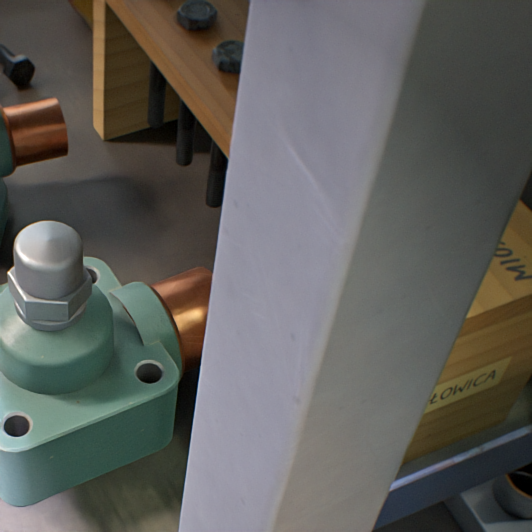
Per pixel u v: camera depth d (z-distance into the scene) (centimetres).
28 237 41.8
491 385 46.3
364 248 18.1
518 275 41.6
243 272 21.8
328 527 27.4
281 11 17.0
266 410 23.2
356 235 17.7
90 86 65.1
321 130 17.1
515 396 48.5
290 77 17.5
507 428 50.3
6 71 64.2
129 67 58.6
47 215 58.5
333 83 16.3
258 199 20.1
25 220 58.2
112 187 59.8
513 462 48.3
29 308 42.7
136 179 60.2
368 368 21.5
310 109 17.2
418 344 21.7
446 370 43.2
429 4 14.2
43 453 44.7
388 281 19.2
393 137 16.0
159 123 60.1
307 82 17.0
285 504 25.1
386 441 24.8
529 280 41.6
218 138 47.6
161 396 45.7
